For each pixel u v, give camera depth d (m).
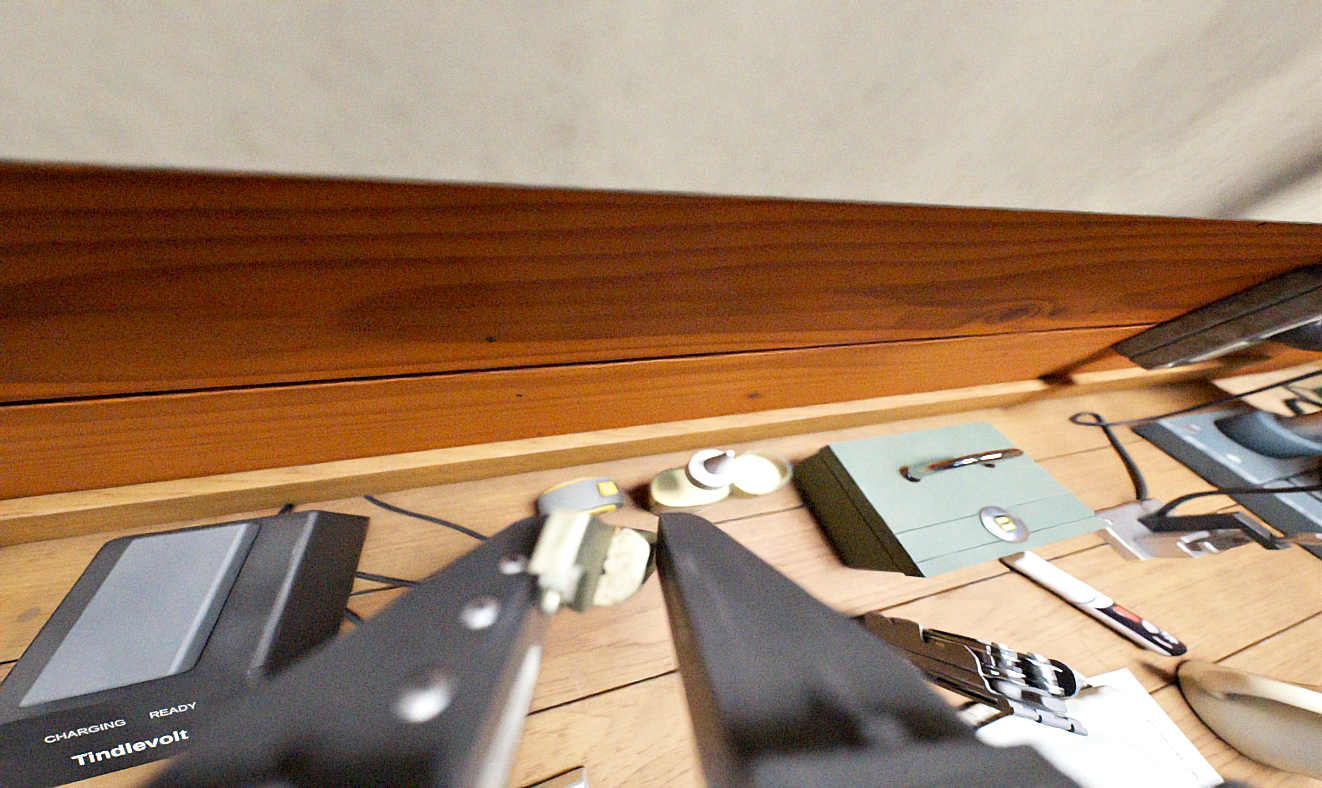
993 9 0.059
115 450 0.181
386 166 0.064
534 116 0.061
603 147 0.067
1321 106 0.091
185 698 0.165
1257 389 0.364
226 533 0.200
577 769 0.196
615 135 0.066
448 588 0.063
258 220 0.091
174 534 0.197
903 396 0.359
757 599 0.063
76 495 0.209
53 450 0.170
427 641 0.050
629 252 0.123
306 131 0.057
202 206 0.085
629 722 0.215
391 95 0.055
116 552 0.197
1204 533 0.310
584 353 0.179
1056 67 0.069
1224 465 0.397
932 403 0.364
